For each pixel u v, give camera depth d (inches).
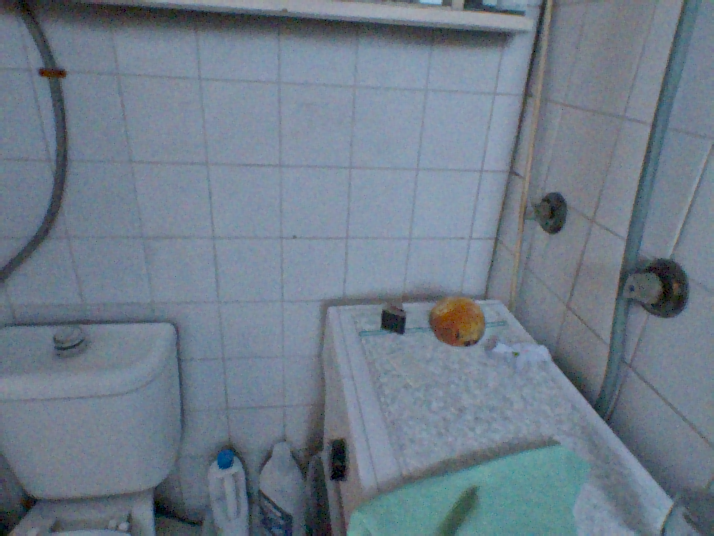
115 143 32.56
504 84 34.48
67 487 36.39
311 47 31.64
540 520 18.21
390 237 38.62
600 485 20.15
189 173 34.11
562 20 30.22
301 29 31.08
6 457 34.18
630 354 24.22
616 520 18.64
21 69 29.91
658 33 22.29
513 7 29.28
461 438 22.12
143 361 33.27
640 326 23.51
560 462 20.55
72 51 29.83
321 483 27.07
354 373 26.28
